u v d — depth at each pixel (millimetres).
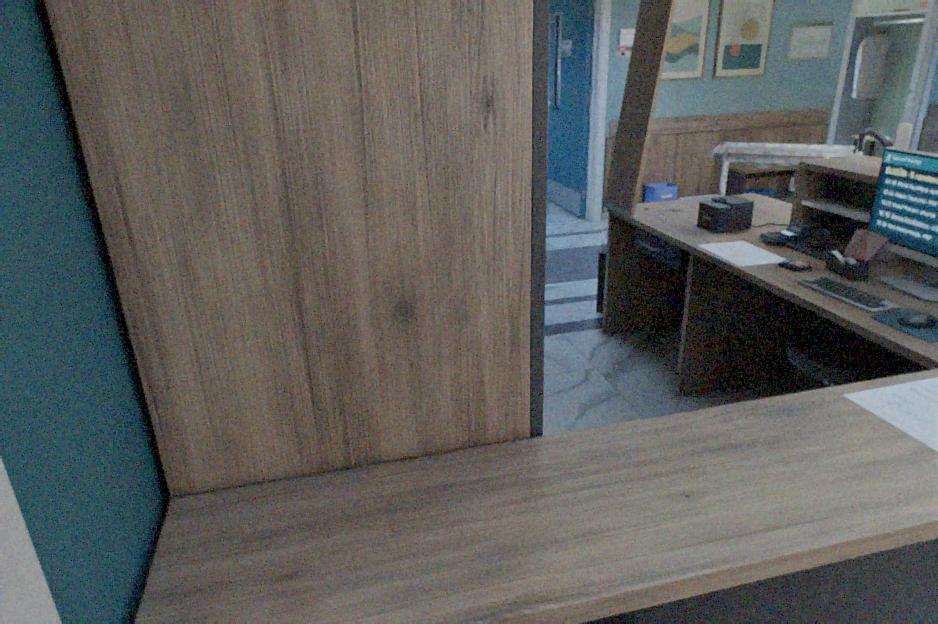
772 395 2921
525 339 752
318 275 663
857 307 1960
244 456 717
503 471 737
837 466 728
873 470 719
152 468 701
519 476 728
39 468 447
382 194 649
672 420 828
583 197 6079
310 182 628
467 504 685
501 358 753
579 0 5609
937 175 1988
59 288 516
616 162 3217
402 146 637
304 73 591
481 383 759
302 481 731
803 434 790
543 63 643
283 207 630
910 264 2330
